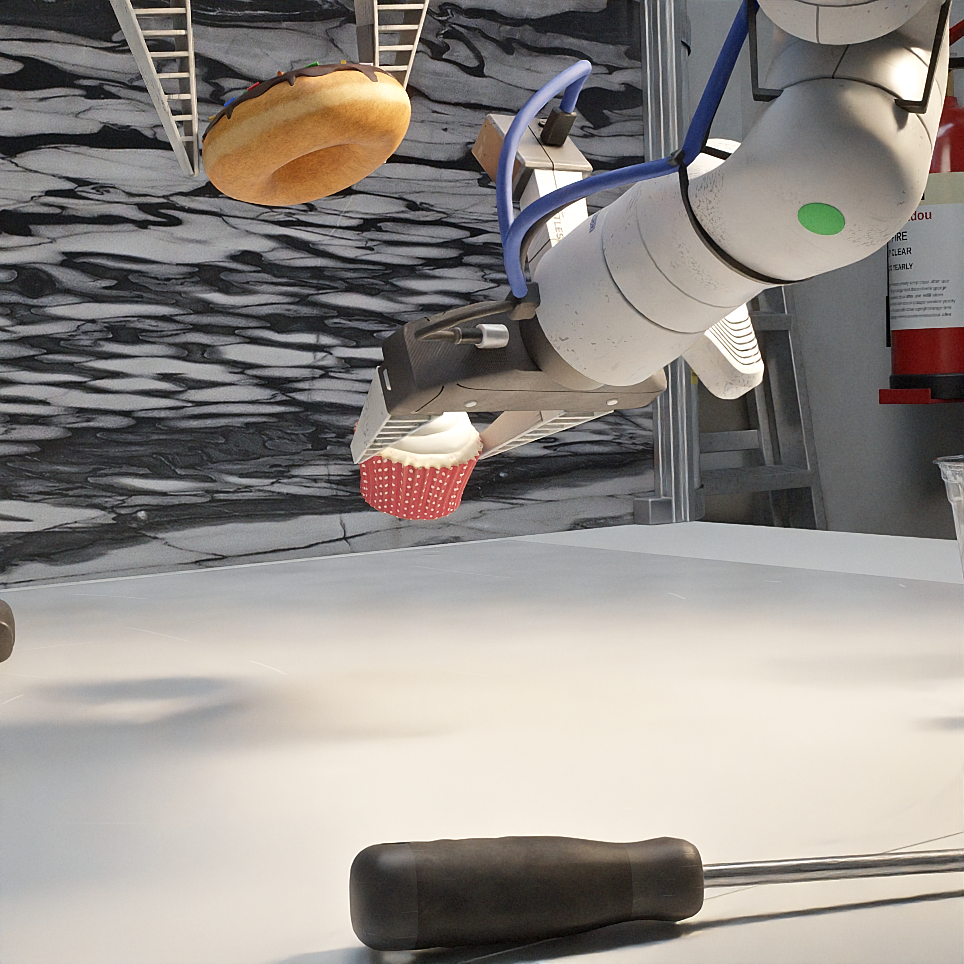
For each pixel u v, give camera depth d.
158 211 1.581
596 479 1.863
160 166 1.581
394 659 1.069
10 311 1.508
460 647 1.105
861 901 0.568
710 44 2.887
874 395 2.720
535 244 0.872
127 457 1.571
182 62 0.862
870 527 2.744
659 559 1.547
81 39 1.537
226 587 1.460
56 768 0.803
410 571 1.525
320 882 0.609
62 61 1.528
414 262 1.731
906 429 2.671
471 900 0.519
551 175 0.873
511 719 0.876
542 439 1.822
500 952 0.530
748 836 0.647
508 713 0.891
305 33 1.658
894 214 0.688
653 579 1.409
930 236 2.395
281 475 1.656
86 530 1.551
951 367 2.399
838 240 0.699
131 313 1.569
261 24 1.632
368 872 0.518
